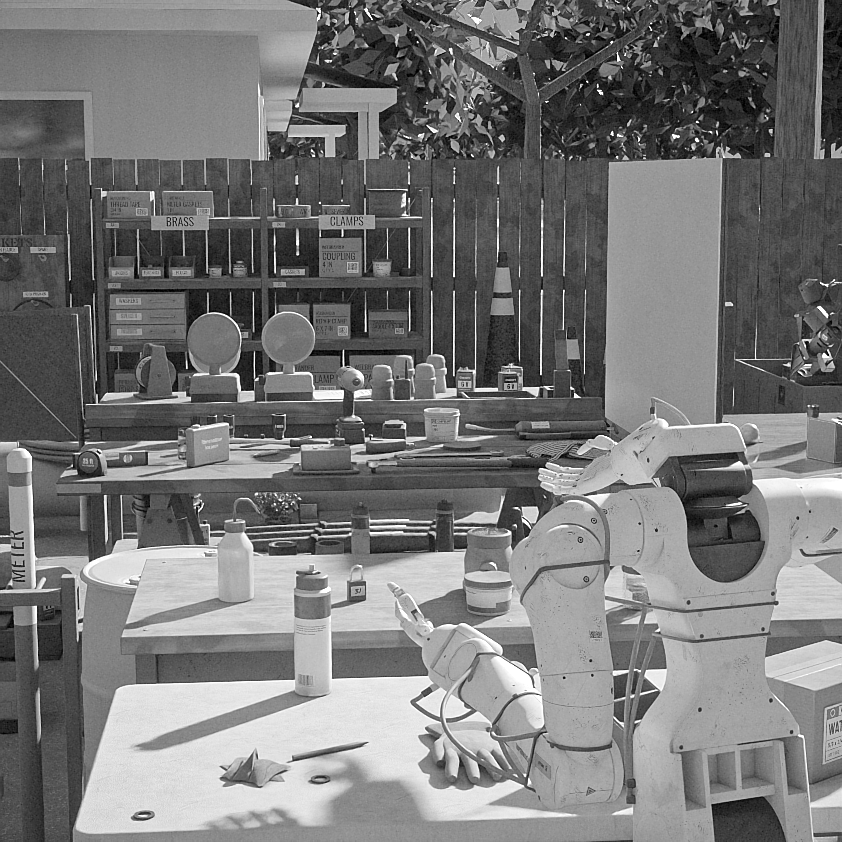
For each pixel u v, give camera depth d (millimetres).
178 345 9882
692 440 2189
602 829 2378
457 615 3236
